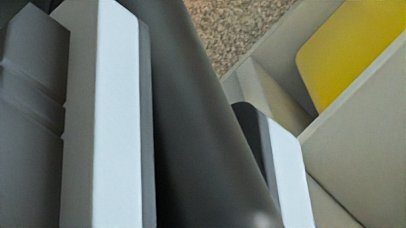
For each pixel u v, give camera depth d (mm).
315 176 628
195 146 99
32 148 91
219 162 98
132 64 104
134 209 89
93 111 94
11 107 93
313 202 566
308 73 804
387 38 708
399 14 725
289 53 885
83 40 104
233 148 100
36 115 95
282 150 117
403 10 725
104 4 107
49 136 94
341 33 810
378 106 621
